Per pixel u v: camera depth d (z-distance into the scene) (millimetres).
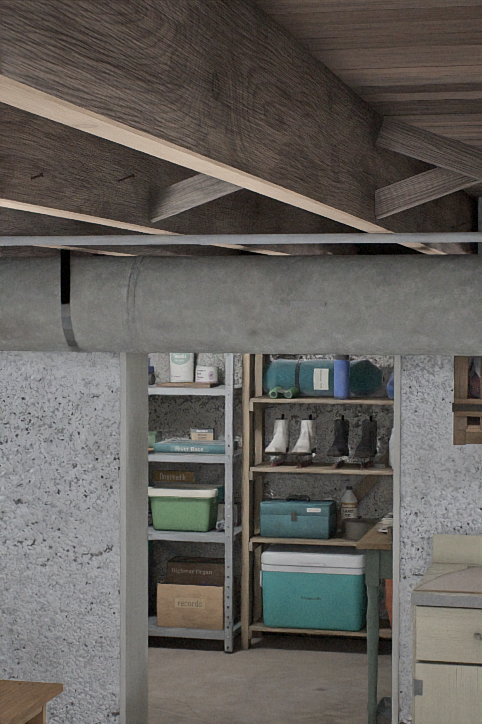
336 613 7593
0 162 2038
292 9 1737
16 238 2918
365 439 7694
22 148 2112
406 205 2593
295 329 3414
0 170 2038
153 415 8177
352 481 7937
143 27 1295
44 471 5193
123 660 5139
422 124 2780
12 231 3143
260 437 7952
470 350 3371
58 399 5172
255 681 7037
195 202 2679
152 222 2710
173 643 7844
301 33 1892
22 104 1110
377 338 3386
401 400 4904
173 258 3537
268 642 7878
